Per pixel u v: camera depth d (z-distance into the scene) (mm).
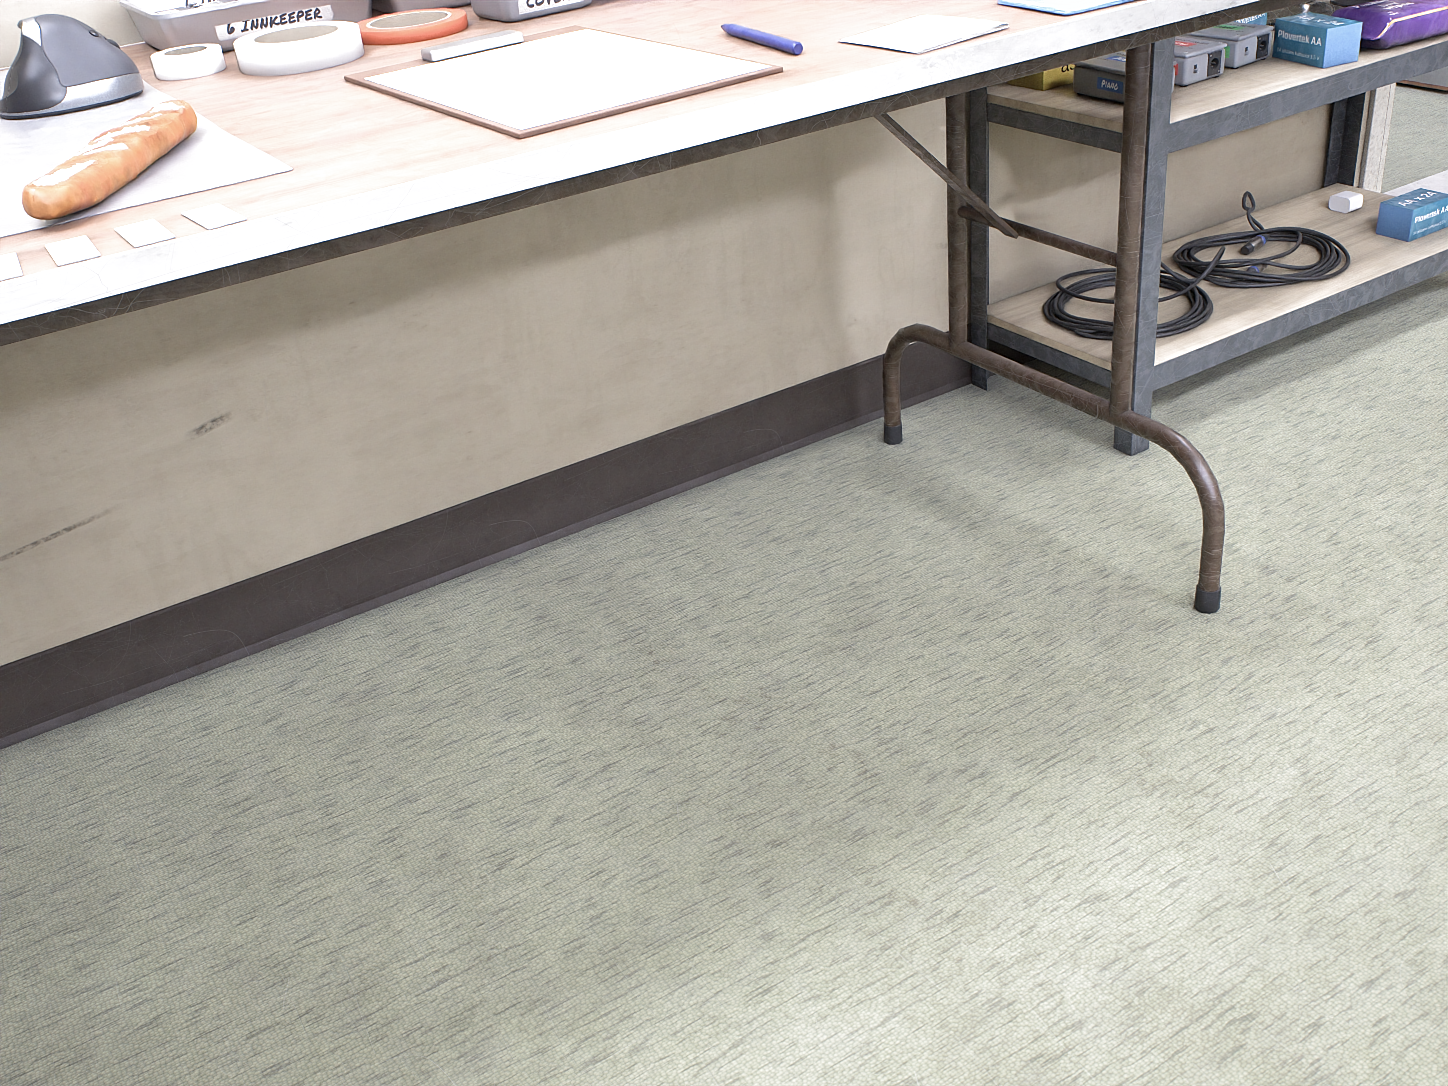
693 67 1100
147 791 1591
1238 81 1983
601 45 1209
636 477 2036
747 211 1965
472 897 1397
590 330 1905
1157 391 2231
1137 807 1420
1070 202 2291
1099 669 1623
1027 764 1492
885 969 1270
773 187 1973
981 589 1789
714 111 996
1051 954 1267
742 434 2110
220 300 1627
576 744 1592
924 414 2237
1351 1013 1183
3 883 1479
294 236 873
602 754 1573
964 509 1967
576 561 1942
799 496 2043
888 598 1791
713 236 1951
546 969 1307
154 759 1641
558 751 1584
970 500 1987
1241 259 2253
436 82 1140
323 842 1488
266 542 1773
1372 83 2023
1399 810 1383
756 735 1576
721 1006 1251
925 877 1364
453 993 1292
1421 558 1758
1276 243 2378
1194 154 2403
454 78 1147
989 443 2131
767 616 1781
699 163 1895
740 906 1353
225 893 1435
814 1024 1224
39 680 1683
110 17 1456
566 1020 1253
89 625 1693
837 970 1274
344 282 1697
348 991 1306
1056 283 2272
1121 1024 1194
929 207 2137
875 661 1676
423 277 1748
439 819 1503
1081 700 1577
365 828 1502
